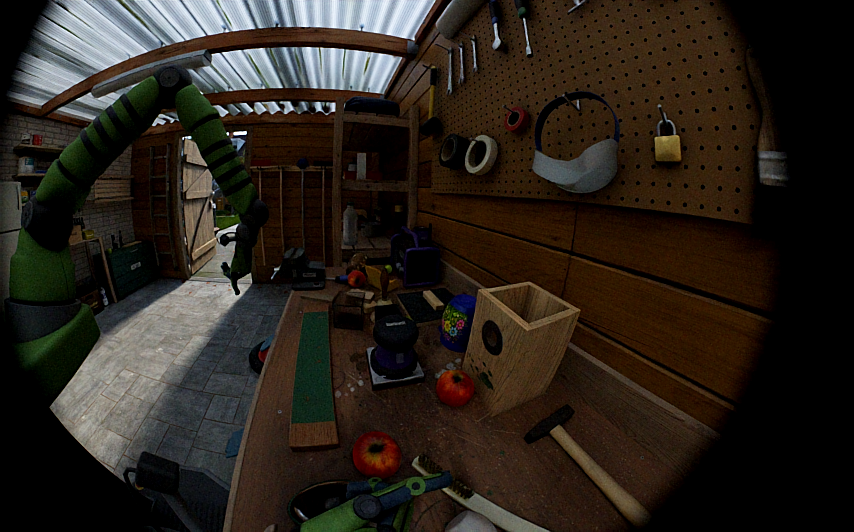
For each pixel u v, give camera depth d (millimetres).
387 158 1797
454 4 493
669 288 132
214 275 2424
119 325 864
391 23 952
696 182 93
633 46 132
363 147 1855
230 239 423
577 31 216
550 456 133
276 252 2435
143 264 1651
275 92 1588
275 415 229
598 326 240
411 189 1099
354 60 1350
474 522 63
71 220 125
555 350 236
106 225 1265
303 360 354
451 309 432
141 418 347
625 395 136
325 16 842
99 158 157
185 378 784
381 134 1418
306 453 174
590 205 283
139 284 1522
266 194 2328
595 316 250
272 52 1074
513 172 449
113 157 191
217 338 1279
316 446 181
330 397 274
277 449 169
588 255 283
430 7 800
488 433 207
